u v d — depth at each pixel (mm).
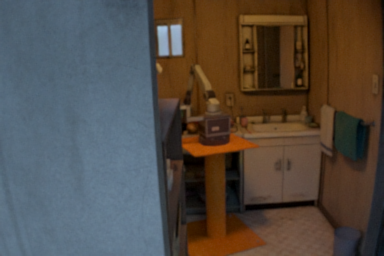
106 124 712
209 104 2418
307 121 3138
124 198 751
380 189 2001
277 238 2605
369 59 1975
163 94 3312
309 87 3249
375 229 2072
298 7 3101
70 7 653
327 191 2847
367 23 1940
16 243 787
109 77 688
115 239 777
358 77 2162
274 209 3123
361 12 2000
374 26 1853
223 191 2565
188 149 2366
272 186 3024
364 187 2128
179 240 1640
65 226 771
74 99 699
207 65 3244
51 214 764
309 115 3299
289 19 2996
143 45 673
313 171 2991
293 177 3004
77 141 721
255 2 3097
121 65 683
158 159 775
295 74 3249
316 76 3024
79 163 733
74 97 698
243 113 3353
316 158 2961
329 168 2796
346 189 2435
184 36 3180
